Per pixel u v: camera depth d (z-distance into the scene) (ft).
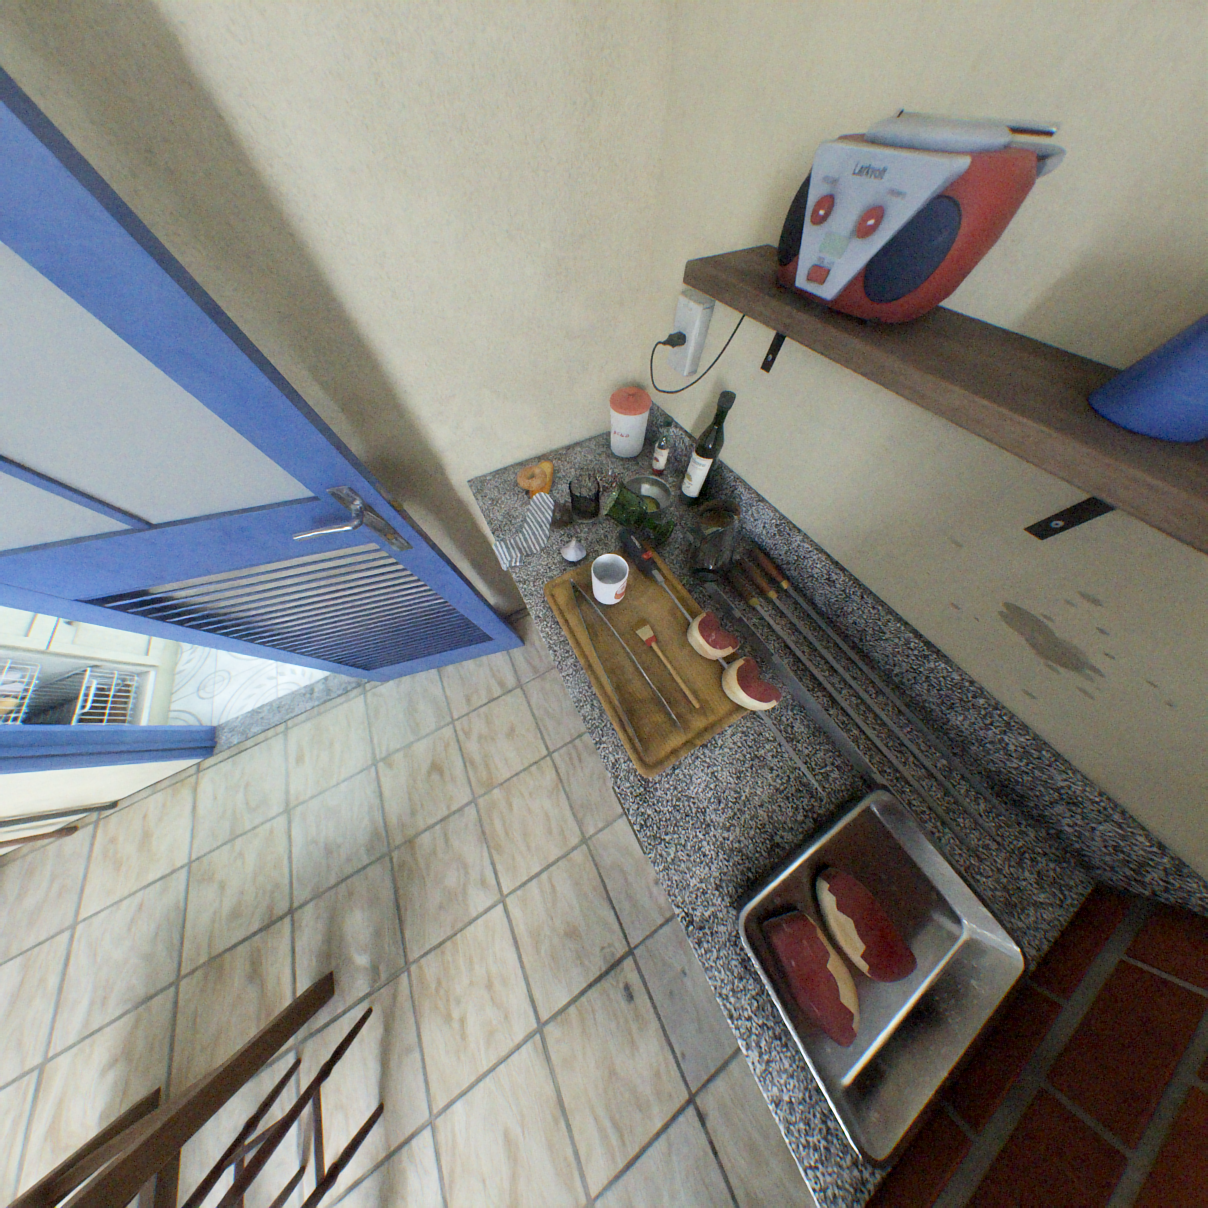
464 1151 2.599
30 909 3.354
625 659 1.734
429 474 2.418
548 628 1.914
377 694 4.487
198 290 0.943
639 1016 2.963
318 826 3.711
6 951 3.194
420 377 1.881
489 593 4.272
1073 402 0.730
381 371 1.767
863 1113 0.983
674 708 1.601
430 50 1.110
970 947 1.198
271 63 1.002
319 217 1.270
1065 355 0.846
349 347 1.622
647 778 1.511
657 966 3.127
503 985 3.066
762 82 1.164
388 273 1.484
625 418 2.382
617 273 1.955
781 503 1.942
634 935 3.238
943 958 1.201
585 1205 2.480
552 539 2.272
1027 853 1.364
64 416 1.353
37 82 0.875
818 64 1.027
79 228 0.769
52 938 3.242
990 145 0.689
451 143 1.284
